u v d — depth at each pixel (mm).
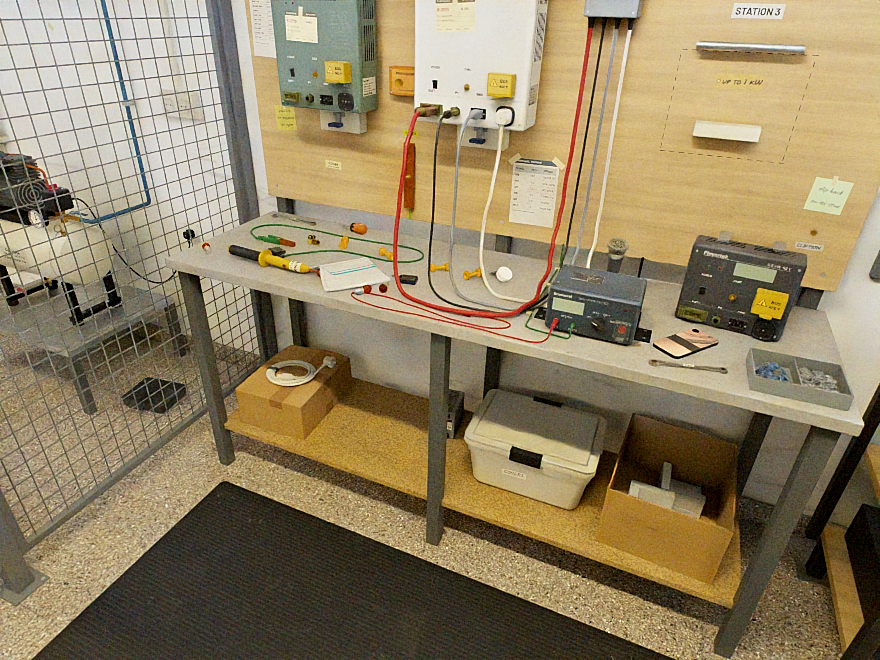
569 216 1590
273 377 1945
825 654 1485
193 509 1853
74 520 1808
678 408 1800
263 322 2330
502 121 1361
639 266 1648
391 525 1820
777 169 1336
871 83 1198
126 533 1769
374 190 1811
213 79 1961
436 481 1619
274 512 1850
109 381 2465
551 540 1565
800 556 1752
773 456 1742
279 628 1508
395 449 1867
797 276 1218
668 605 1597
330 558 1702
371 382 2308
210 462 2048
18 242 2166
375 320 2151
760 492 1815
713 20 1259
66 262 2124
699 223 1459
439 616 1548
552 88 1458
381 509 1876
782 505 1210
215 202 2215
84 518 1816
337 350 2305
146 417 2260
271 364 2037
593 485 1747
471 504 1669
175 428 2016
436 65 1401
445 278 1565
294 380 1931
